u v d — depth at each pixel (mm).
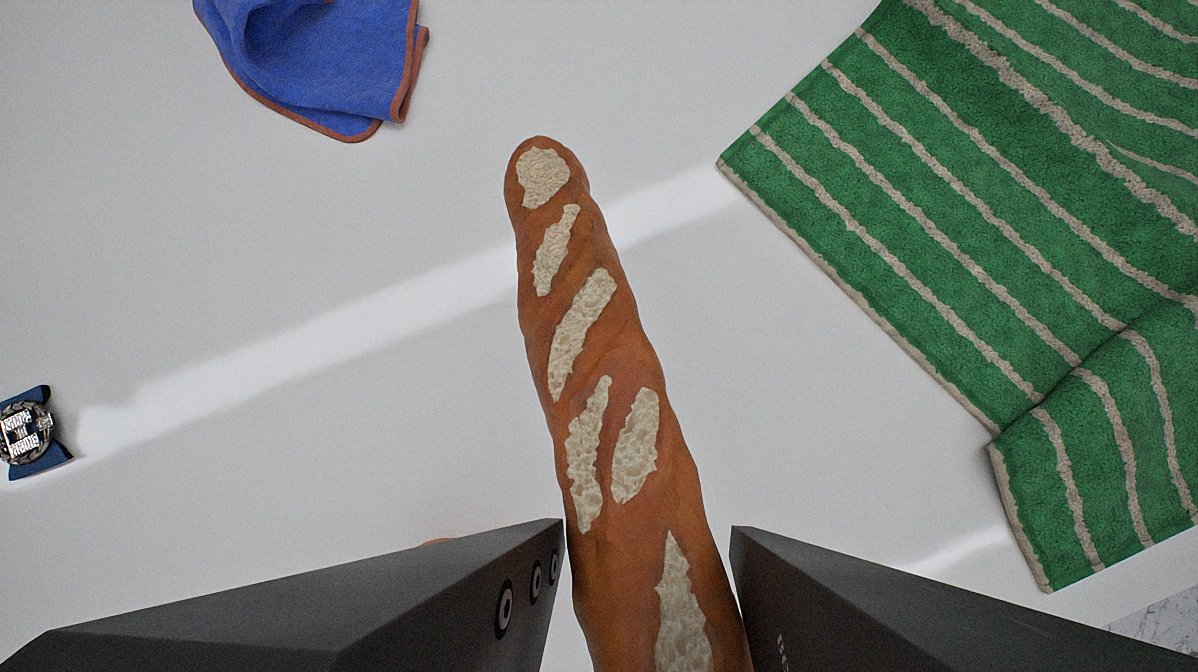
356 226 283
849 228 279
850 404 270
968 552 260
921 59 287
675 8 302
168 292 278
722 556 260
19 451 259
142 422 269
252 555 260
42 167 288
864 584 54
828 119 288
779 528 262
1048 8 297
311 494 264
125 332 275
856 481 265
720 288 279
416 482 265
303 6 293
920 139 286
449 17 301
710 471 265
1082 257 277
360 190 286
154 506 263
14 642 254
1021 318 272
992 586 258
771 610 76
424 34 290
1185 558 260
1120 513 256
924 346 270
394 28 289
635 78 296
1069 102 289
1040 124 270
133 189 286
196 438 267
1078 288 275
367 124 289
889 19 287
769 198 281
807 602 59
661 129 291
